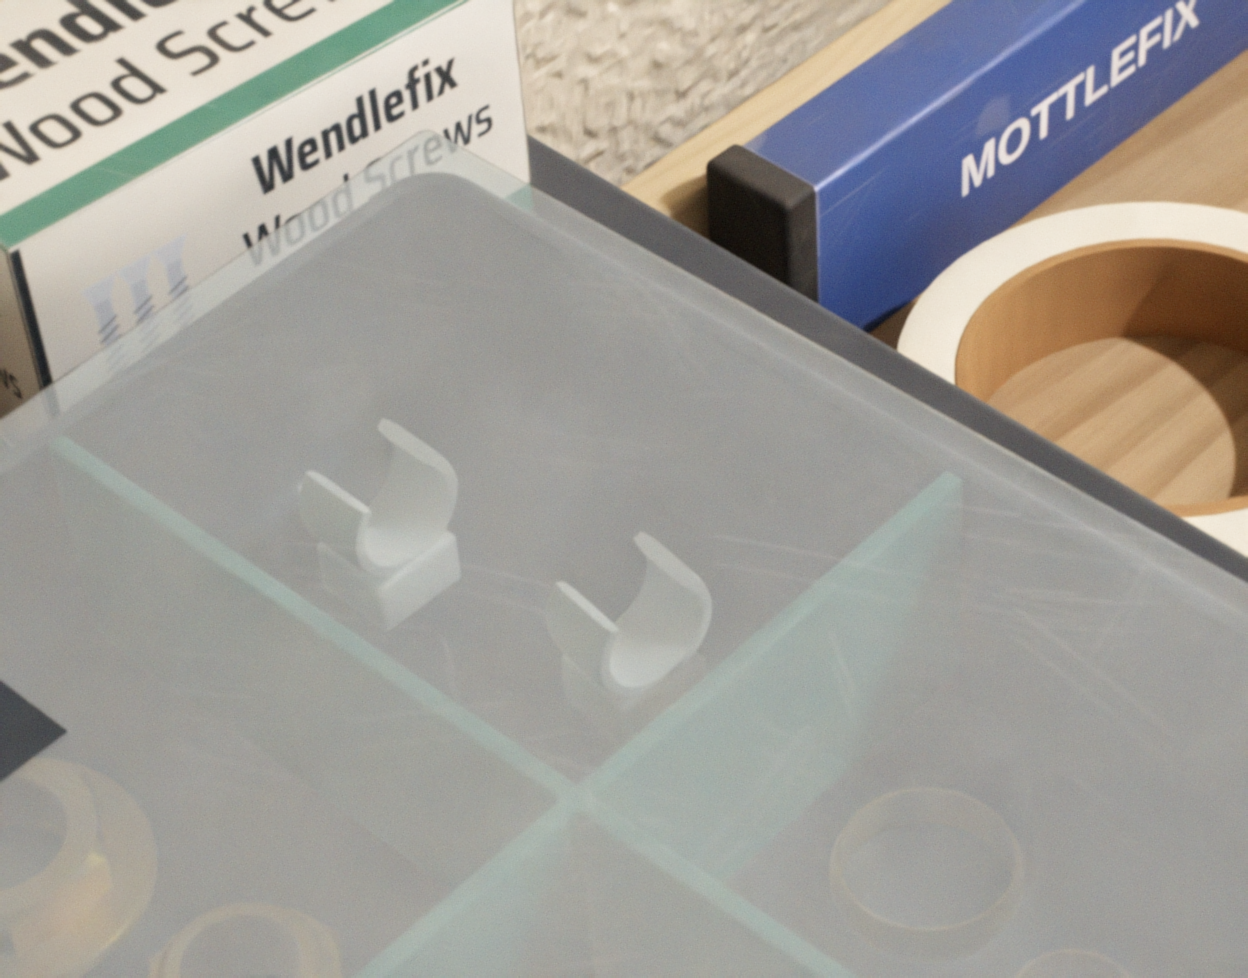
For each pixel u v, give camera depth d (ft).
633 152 2.339
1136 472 2.158
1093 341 2.253
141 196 1.519
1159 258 2.203
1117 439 2.182
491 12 1.612
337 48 1.573
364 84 1.578
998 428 1.583
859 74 2.217
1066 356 2.244
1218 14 2.412
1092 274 2.208
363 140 1.598
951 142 2.226
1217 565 1.508
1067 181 2.368
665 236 1.702
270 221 1.584
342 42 1.576
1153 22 2.346
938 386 1.607
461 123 1.639
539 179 1.743
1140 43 2.347
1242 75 2.453
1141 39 2.345
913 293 2.286
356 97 1.579
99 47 1.586
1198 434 2.180
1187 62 2.413
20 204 1.503
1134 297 2.229
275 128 1.554
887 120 2.180
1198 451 2.169
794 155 2.160
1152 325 2.246
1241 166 2.377
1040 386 2.224
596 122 2.291
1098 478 1.554
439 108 1.623
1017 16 2.253
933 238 2.270
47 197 1.505
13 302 1.508
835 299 2.215
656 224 1.710
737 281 1.673
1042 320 2.218
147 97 1.555
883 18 2.315
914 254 2.262
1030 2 2.263
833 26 2.446
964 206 2.280
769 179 2.136
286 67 1.565
